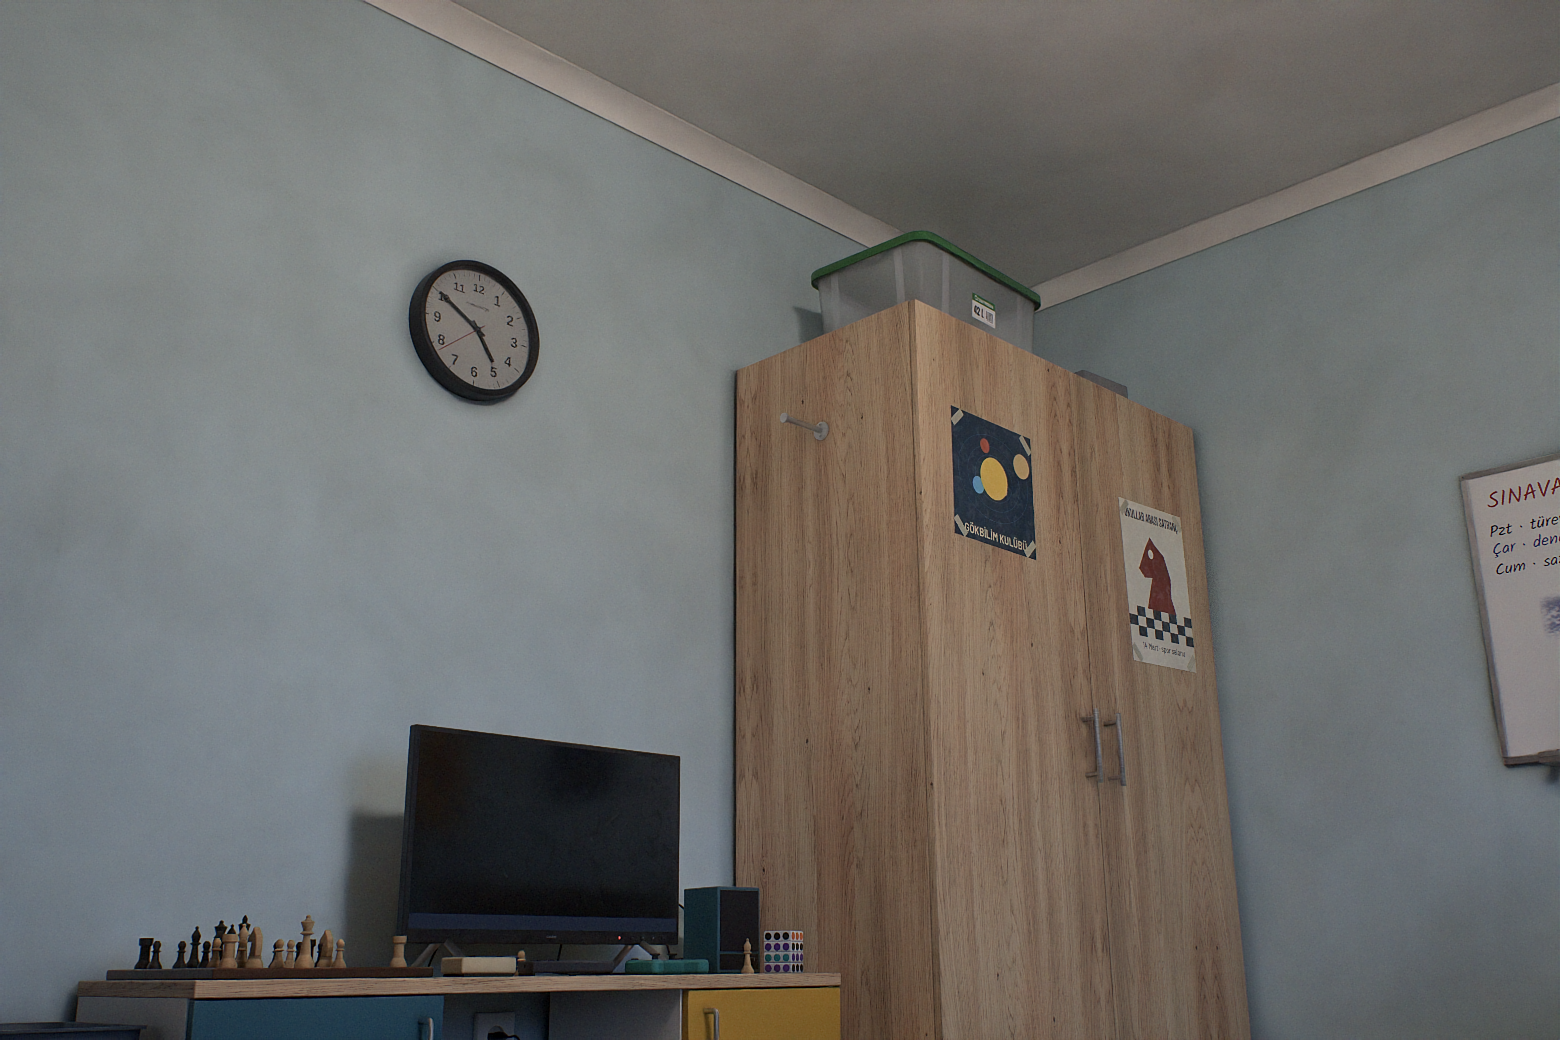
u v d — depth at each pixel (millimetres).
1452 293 3702
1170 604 3810
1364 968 3516
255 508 2708
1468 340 3648
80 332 2547
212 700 2573
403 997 2235
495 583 3052
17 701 2347
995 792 3118
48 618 2407
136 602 2515
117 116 2681
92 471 2510
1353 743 3646
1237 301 4137
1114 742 3485
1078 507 3598
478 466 3085
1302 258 4020
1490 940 3331
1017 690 3253
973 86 3559
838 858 3115
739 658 3461
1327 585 3778
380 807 2757
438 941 2526
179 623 2560
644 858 2881
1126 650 3611
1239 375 4084
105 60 2688
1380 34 3374
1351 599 3725
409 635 2880
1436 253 3753
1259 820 3778
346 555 2820
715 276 3735
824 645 3272
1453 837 3433
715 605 3486
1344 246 3939
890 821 3035
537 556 3144
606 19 3295
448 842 2581
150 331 2637
